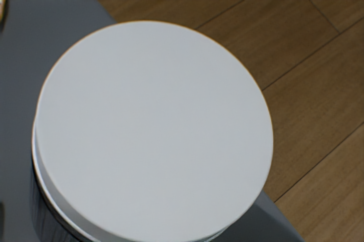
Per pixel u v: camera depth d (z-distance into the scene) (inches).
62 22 9.91
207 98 6.54
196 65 6.59
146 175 6.18
